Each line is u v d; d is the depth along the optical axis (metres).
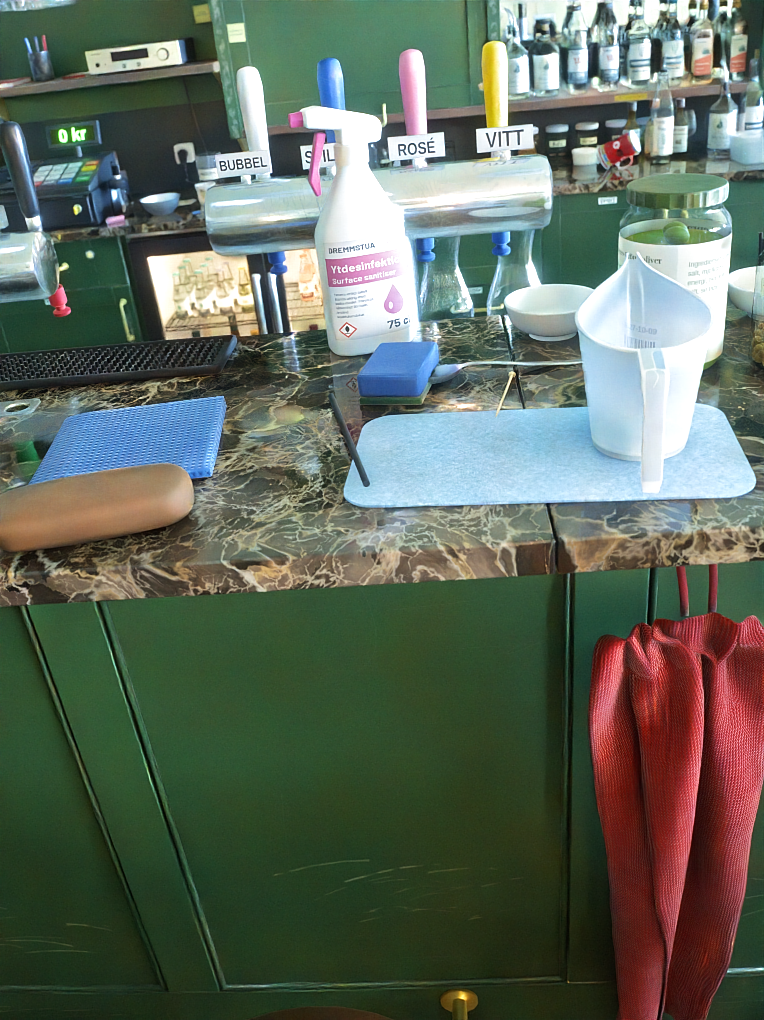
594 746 0.957
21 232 1.096
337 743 1.096
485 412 0.833
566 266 3.028
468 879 1.212
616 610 0.976
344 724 1.080
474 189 1.022
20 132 1.149
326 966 1.319
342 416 0.847
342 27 3.049
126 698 1.066
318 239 0.947
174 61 3.037
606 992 1.319
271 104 3.175
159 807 1.154
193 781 1.137
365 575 0.663
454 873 1.206
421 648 1.019
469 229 1.053
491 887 1.218
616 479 0.703
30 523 0.679
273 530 0.692
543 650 1.015
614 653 0.876
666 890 1.017
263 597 0.992
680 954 1.215
